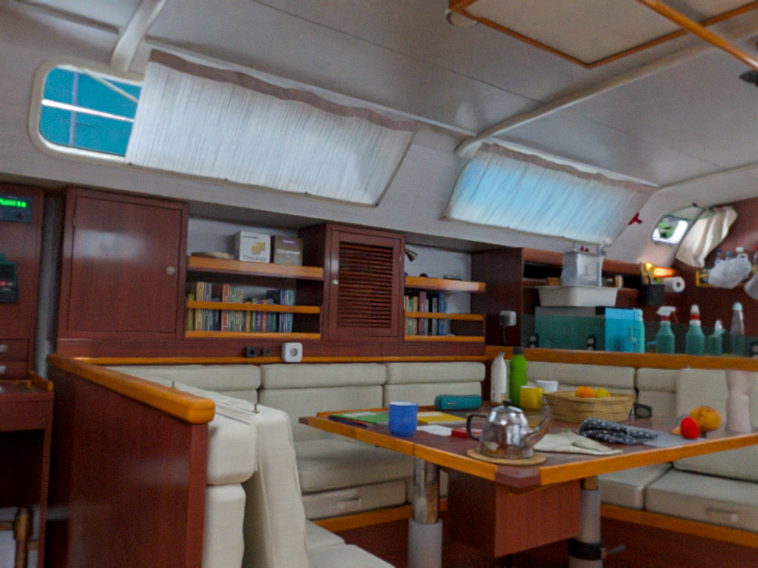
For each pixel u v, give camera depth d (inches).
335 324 117.05
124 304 95.13
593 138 119.29
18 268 90.57
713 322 170.58
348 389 114.03
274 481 46.04
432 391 125.52
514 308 141.02
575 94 98.51
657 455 64.06
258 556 47.73
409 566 69.57
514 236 141.59
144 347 96.47
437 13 75.72
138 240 96.69
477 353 138.15
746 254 164.77
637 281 187.71
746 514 87.47
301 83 94.03
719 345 115.09
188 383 96.16
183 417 40.77
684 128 114.46
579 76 92.97
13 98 80.93
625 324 132.00
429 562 68.53
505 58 87.25
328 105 99.13
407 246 142.00
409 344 127.02
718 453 101.58
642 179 146.43
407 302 130.74
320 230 118.28
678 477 101.44
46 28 77.67
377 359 121.63
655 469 107.58
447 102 101.91
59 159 87.06
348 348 118.36
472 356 136.69
